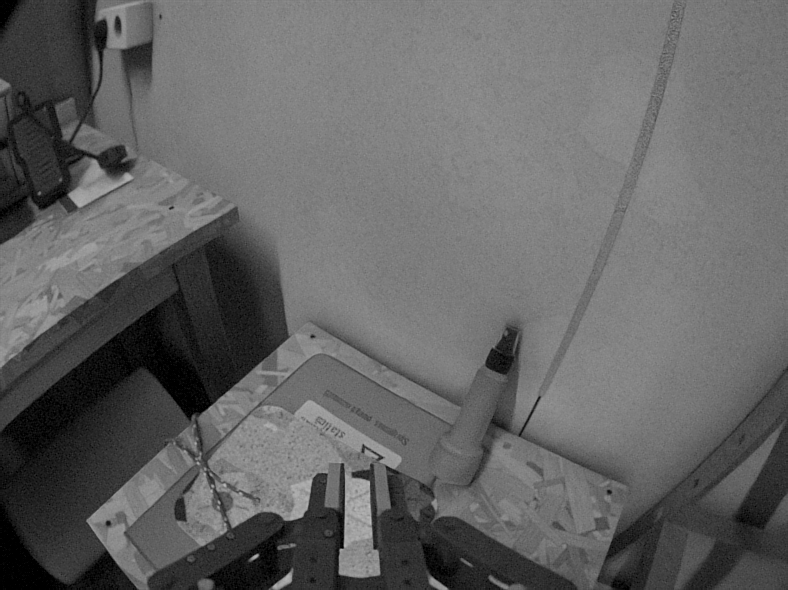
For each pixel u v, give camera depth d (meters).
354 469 0.385
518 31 0.260
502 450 0.425
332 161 0.404
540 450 0.428
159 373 1.163
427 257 0.401
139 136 0.604
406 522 0.135
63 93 0.601
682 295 0.288
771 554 0.288
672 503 0.347
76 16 0.540
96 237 0.361
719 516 0.340
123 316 0.383
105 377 0.960
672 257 0.280
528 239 0.338
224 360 0.561
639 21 0.215
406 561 0.109
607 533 0.350
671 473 0.371
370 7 0.302
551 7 0.240
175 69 0.468
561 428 0.421
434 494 0.379
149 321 1.091
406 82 0.323
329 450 0.397
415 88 0.322
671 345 0.311
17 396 0.265
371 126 0.361
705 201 0.248
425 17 0.286
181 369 1.099
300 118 0.398
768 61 0.180
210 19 0.393
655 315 0.308
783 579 0.344
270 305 0.600
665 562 0.308
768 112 0.195
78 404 0.879
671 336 0.308
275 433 0.402
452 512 0.365
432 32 0.290
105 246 0.352
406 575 0.101
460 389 0.470
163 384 1.192
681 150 0.242
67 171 0.404
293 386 0.456
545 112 0.281
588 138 0.274
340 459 0.391
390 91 0.334
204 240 0.408
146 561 0.263
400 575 0.101
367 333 0.507
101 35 0.438
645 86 0.235
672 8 0.199
